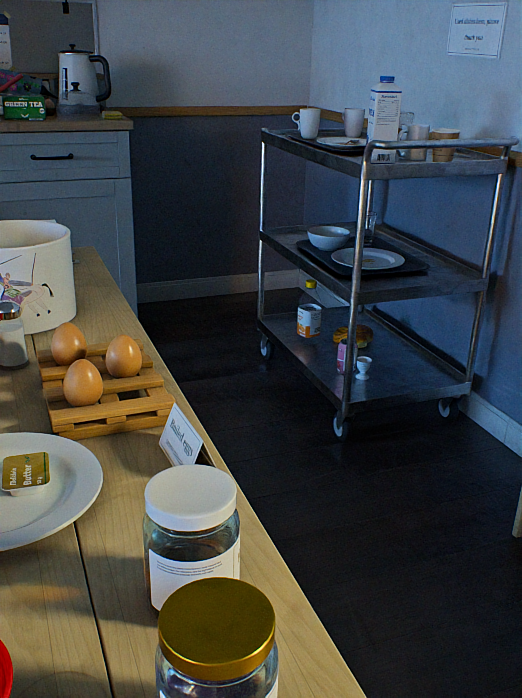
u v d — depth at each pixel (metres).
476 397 2.406
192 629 0.395
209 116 3.197
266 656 0.391
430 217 2.540
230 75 3.161
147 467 0.721
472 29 2.202
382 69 2.714
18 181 2.482
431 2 2.382
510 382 2.245
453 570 1.739
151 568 0.515
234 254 3.502
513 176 2.117
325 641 0.519
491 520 1.925
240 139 3.290
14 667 0.491
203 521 0.489
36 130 2.426
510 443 2.263
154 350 0.989
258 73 3.202
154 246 3.339
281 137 2.350
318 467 2.142
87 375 0.764
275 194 3.458
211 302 3.445
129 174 2.610
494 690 1.419
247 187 3.392
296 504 1.969
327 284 2.161
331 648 0.513
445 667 1.468
